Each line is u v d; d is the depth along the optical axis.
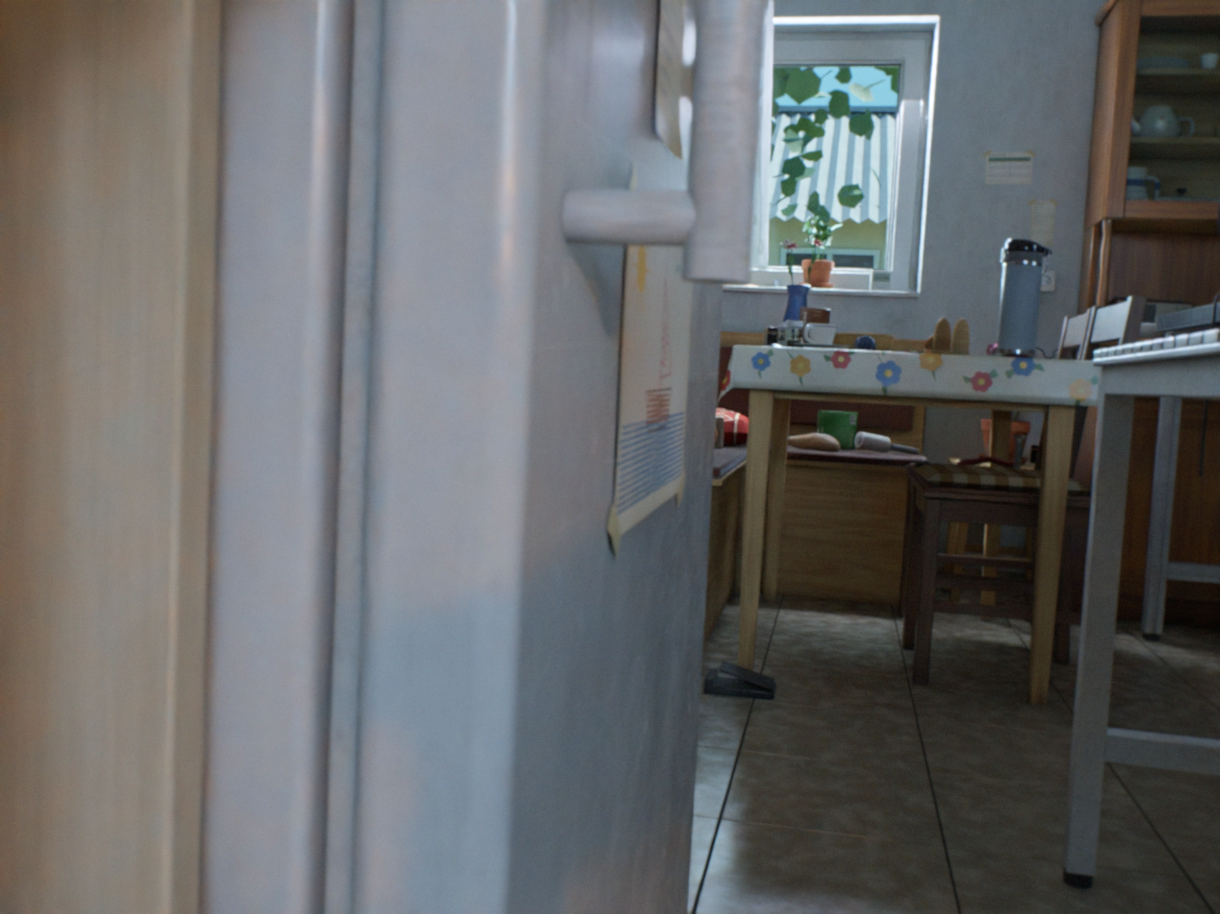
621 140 0.454
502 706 0.347
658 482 0.596
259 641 0.357
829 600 3.573
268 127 0.347
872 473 3.541
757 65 0.356
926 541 2.581
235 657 0.359
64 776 0.336
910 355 2.457
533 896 0.390
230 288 0.352
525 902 0.379
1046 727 2.326
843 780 1.955
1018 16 3.774
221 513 0.357
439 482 0.343
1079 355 2.906
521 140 0.334
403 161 0.339
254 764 0.360
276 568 0.355
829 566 3.583
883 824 1.767
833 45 4.040
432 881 0.351
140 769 0.330
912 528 2.927
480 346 0.337
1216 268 3.687
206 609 0.360
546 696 0.390
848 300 3.937
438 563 0.344
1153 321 3.615
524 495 0.348
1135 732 1.570
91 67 0.320
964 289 3.859
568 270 0.382
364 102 0.353
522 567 0.350
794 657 2.810
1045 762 2.105
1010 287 2.470
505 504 0.342
